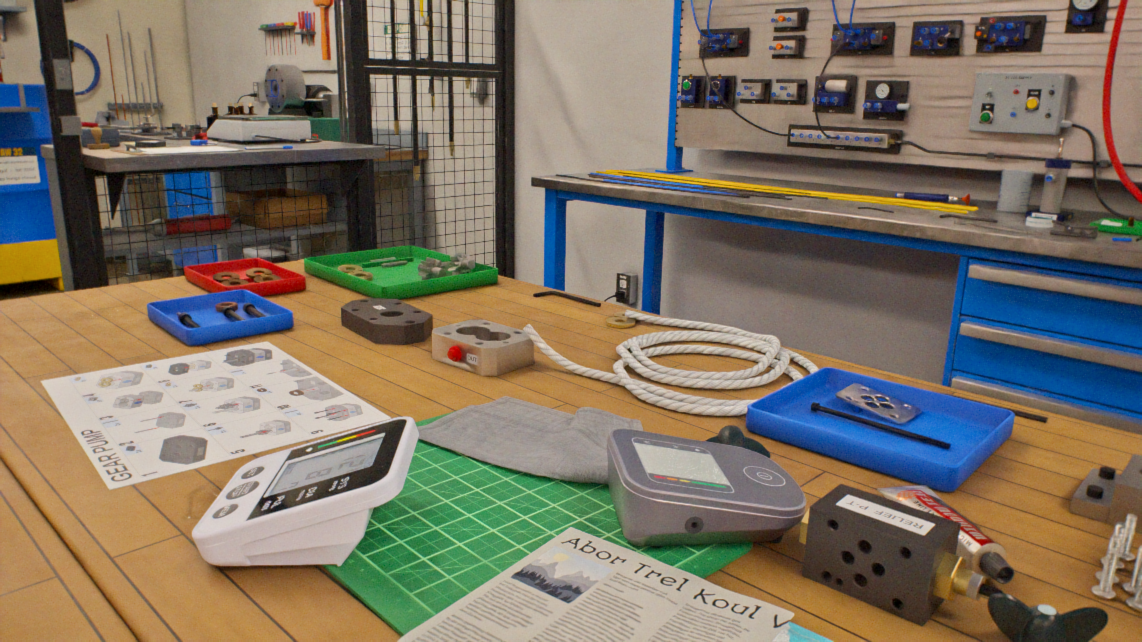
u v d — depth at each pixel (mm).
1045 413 737
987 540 475
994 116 1985
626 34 3008
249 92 5178
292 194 3242
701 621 430
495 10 3348
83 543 496
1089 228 1593
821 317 2662
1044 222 1720
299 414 701
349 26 2893
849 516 455
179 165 2393
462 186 3840
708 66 2591
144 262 5654
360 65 2946
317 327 961
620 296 3162
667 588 458
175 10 5599
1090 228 1592
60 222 2701
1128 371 1534
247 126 2839
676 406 722
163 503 547
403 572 469
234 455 620
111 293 1100
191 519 527
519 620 428
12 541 496
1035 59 1947
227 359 839
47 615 427
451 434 651
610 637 417
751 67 2495
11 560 476
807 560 474
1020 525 540
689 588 459
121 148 2596
